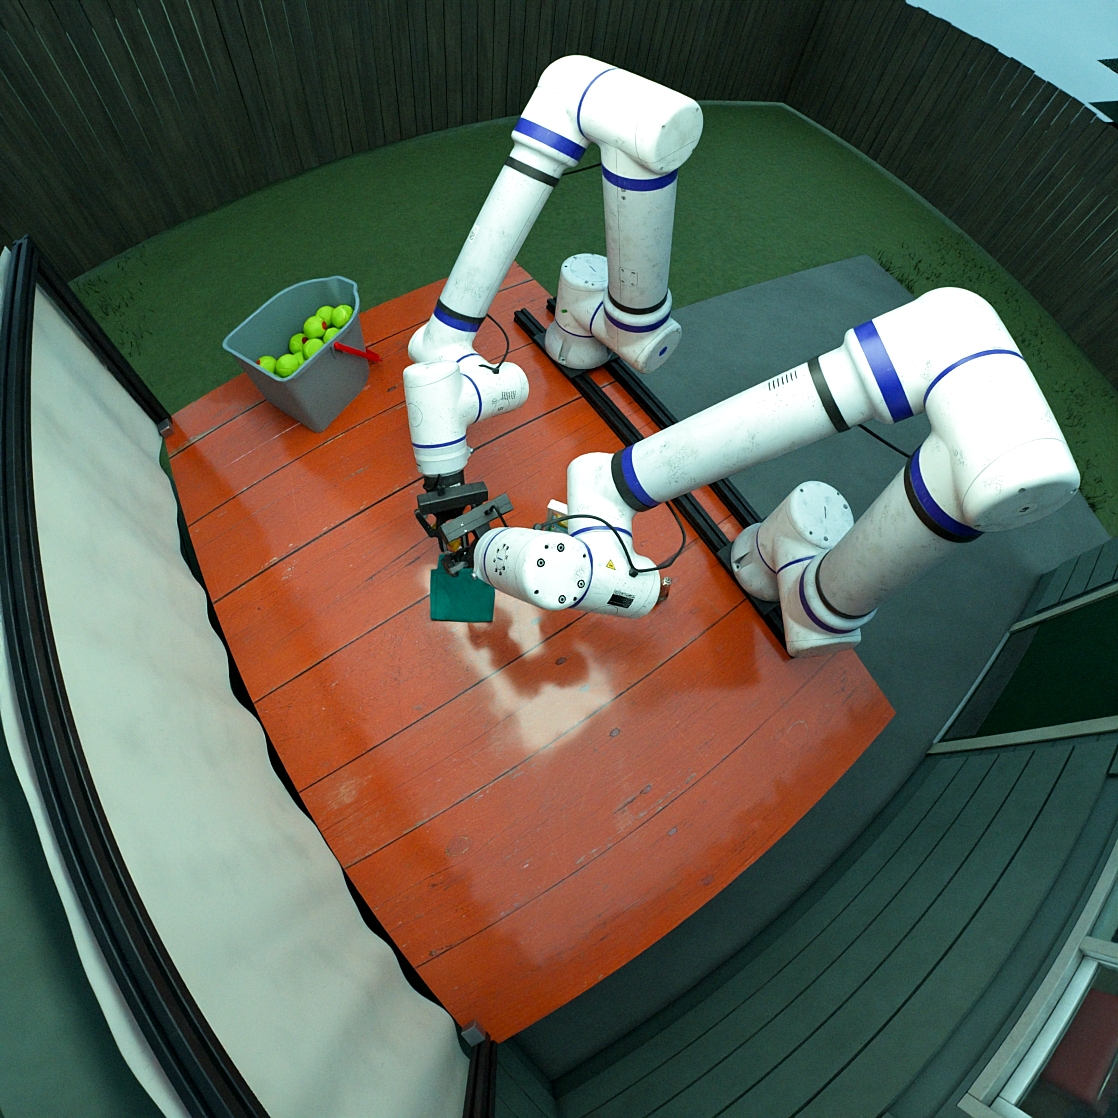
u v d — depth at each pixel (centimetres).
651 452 71.4
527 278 159.2
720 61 392.2
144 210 245.5
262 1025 40.7
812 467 240.1
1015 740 142.6
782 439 60.5
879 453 251.2
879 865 144.4
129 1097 28.1
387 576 116.0
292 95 246.4
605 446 135.8
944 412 43.4
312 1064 41.2
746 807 104.8
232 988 41.8
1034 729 137.8
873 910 124.5
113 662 56.9
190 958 38.9
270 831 74.0
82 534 64.3
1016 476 35.5
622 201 73.8
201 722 74.6
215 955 42.9
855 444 250.8
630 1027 140.0
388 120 306.4
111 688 53.8
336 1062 45.3
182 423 125.2
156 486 106.5
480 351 144.1
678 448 68.4
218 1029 35.1
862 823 177.1
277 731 99.4
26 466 46.3
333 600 112.3
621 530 77.3
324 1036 47.2
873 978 97.6
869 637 209.1
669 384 248.1
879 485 242.5
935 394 44.4
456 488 90.0
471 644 112.6
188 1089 24.4
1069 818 92.6
